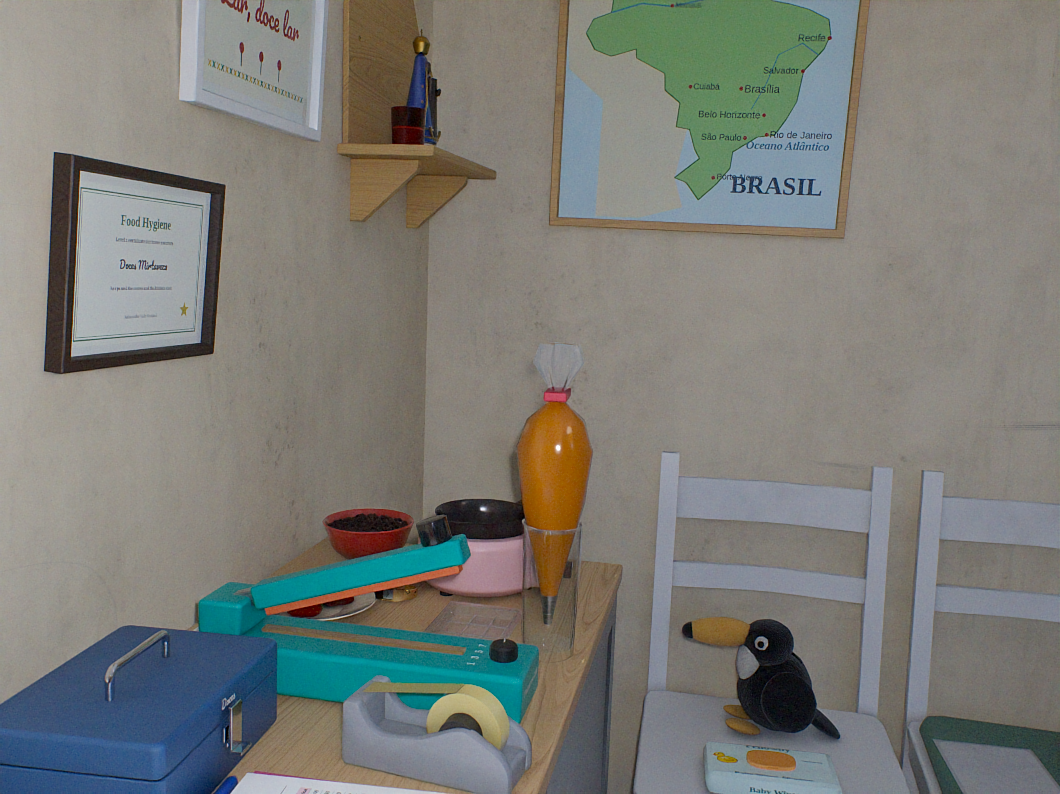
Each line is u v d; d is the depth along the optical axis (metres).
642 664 1.897
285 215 1.273
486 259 1.852
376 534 1.269
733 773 1.417
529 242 1.831
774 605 1.828
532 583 1.207
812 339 1.750
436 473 1.931
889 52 1.662
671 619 1.873
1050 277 1.658
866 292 1.720
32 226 0.821
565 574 1.228
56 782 0.683
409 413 1.825
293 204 1.293
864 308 1.725
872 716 1.688
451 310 1.880
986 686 1.770
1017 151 1.642
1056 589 1.723
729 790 1.410
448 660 0.893
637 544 1.866
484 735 0.775
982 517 1.677
